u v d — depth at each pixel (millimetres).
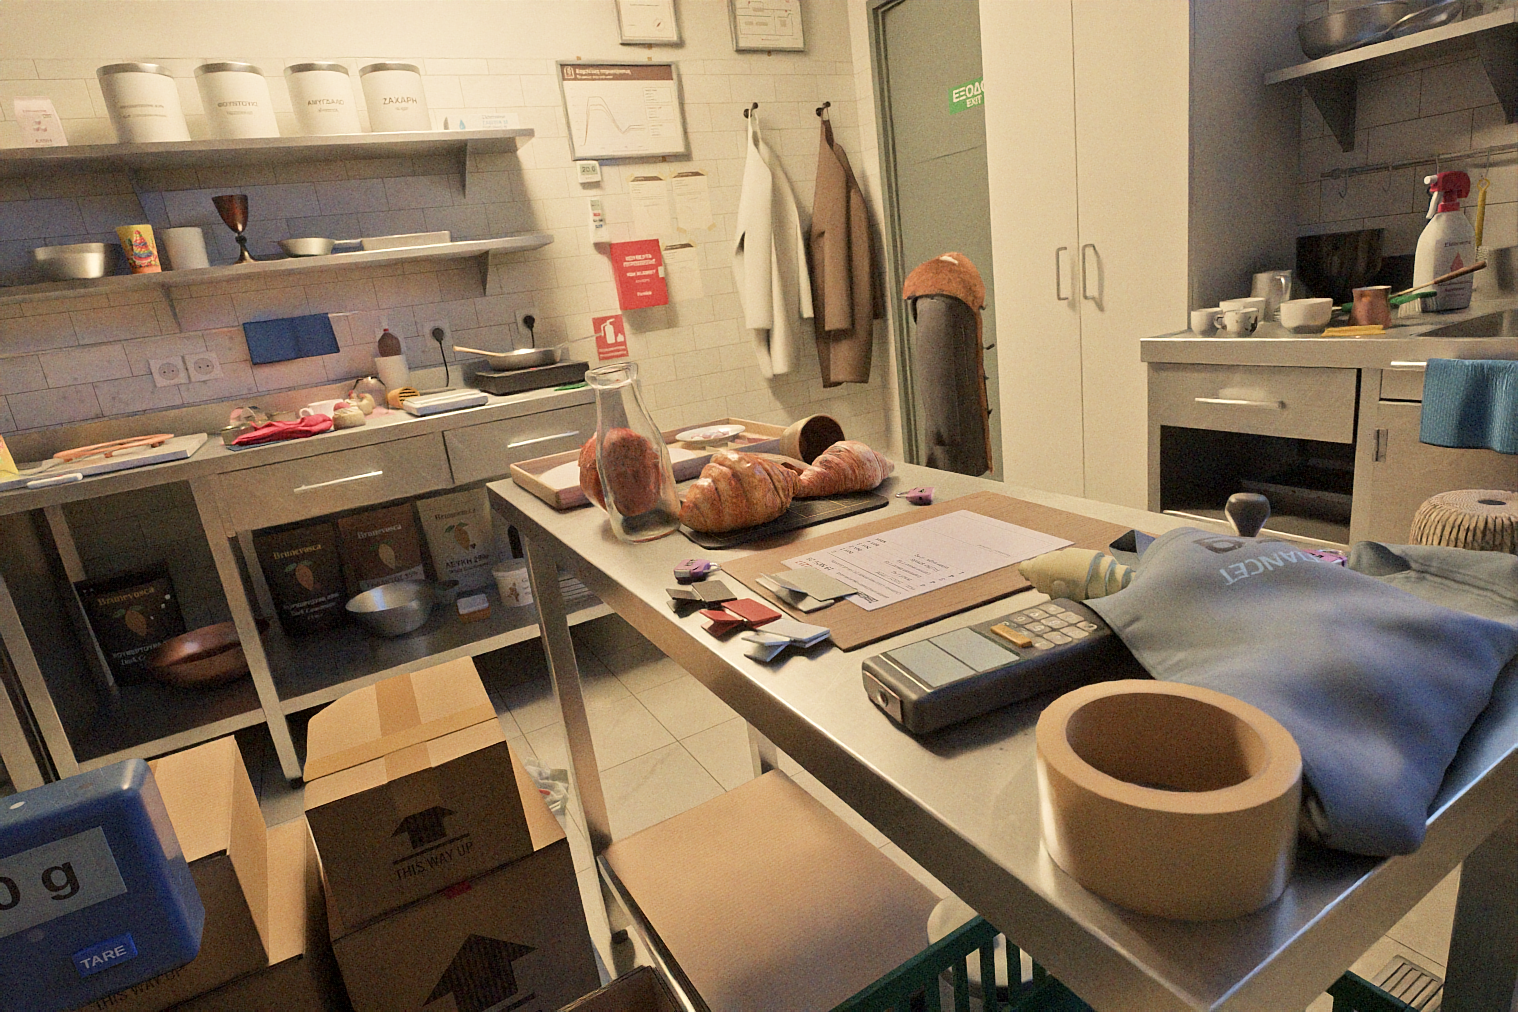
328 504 2046
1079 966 318
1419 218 1817
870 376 3648
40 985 552
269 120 2251
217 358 2436
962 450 2646
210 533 1946
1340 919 305
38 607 2098
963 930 741
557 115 2803
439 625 2476
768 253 3155
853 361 3416
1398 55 1633
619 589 758
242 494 1950
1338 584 436
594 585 836
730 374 3304
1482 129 1684
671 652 669
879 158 3339
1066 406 2251
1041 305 2242
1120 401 2096
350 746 1002
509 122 2553
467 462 2196
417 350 2715
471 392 2239
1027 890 335
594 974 1091
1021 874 339
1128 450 2110
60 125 2095
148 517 2426
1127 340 2035
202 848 844
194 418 2420
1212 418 1693
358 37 2478
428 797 934
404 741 992
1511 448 1210
